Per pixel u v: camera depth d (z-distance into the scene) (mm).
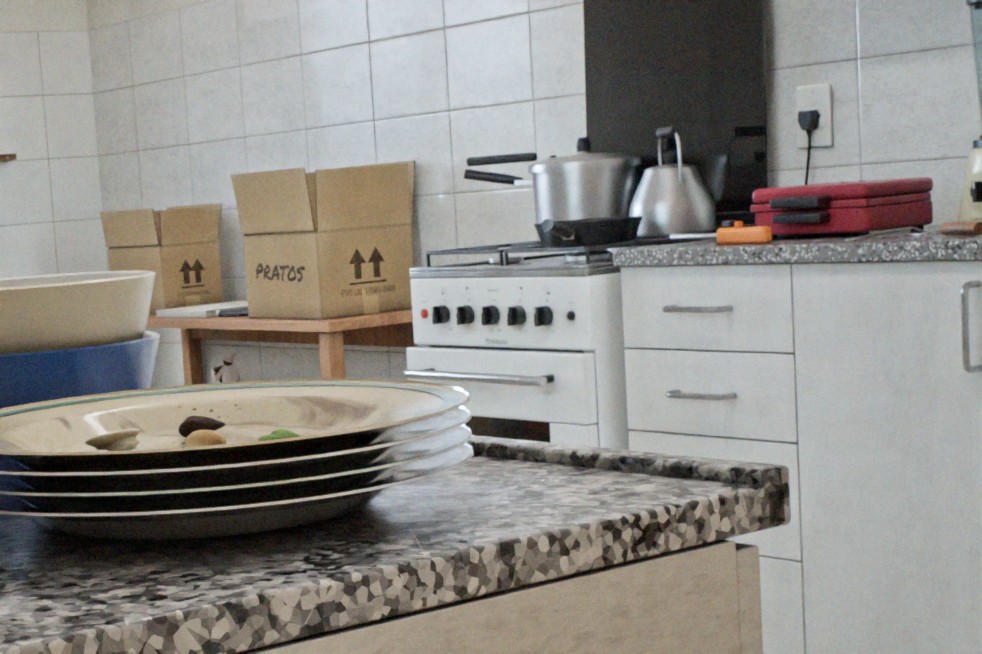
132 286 1065
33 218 5918
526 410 3587
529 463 930
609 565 766
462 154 4540
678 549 788
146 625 644
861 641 3070
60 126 5951
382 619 708
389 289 4631
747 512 809
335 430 880
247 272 4768
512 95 4366
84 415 924
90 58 5994
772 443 3174
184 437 897
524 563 739
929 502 2925
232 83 5333
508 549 734
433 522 787
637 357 3414
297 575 698
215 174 5467
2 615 667
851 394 3024
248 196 4693
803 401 3108
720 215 3802
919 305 2895
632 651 775
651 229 3686
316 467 779
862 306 2985
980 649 2881
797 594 3170
